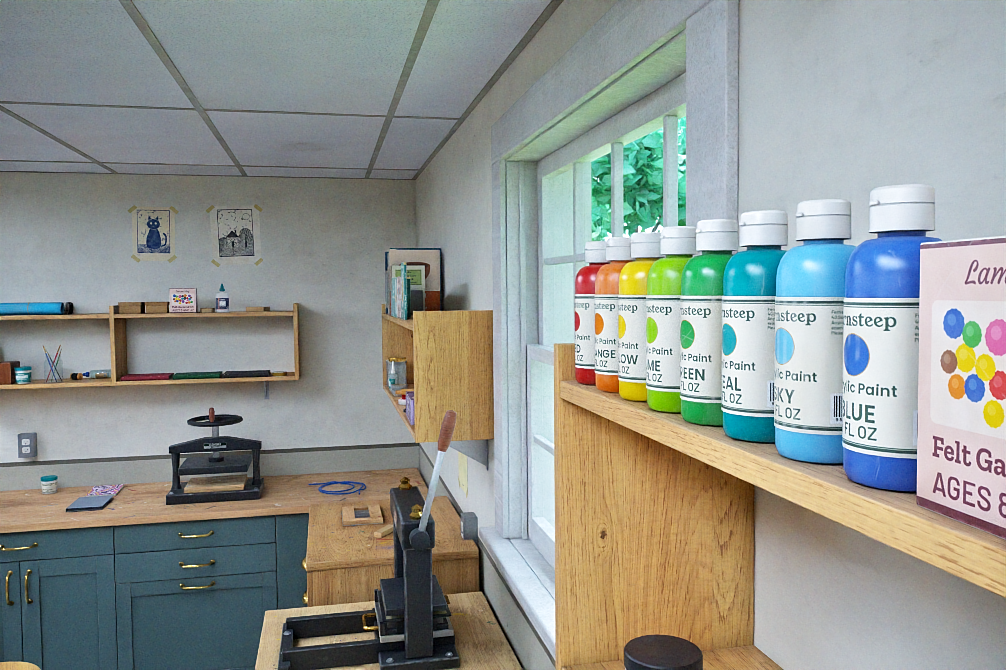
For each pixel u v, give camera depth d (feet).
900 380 1.281
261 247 13.816
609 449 2.991
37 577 11.300
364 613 7.522
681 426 1.948
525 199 7.305
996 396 1.065
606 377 2.572
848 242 2.551
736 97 3.194
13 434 13.118
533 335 7.376
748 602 3.142
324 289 14.071
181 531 11.683
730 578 3.120
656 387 2.159
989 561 1.042
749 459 1.629
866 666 2.505
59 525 11.265
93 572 11.478
